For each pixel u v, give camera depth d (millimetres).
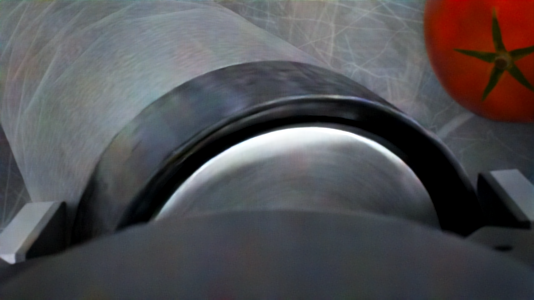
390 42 435
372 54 441
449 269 70
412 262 70
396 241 74
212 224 77
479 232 141
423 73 426
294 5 465
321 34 456
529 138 398
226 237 74
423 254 72
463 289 66
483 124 410
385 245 73
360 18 444
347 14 448
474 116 412
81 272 74
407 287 64
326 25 454
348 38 448
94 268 74
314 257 69
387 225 78
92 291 68
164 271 68
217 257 70
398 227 78
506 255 130
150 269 69
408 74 430
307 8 460
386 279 65
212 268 67
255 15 478
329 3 453
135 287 66
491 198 188
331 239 73
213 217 79
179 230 77
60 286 72
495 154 407
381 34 438
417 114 428
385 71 437
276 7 471
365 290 63
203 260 69
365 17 442
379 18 438
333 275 65
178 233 77
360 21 444
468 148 414
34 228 187
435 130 423
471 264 73
